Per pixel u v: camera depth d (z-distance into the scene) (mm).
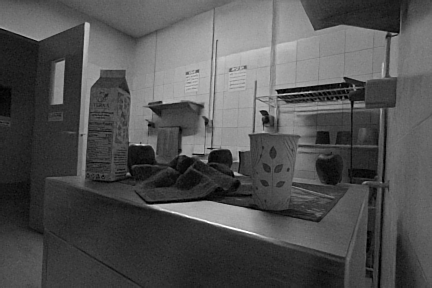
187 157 552
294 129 2156
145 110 3395
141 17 2998
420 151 350
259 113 2363
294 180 745
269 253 227
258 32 2400
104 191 419
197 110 2779
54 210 513
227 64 2605
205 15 2813
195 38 2891
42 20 2596
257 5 2417
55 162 2298
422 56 365
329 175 668
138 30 3340
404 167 534
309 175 2066
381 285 1397
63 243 483
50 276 514
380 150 1352
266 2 2360
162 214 315
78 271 443
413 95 443
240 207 351
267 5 2352
